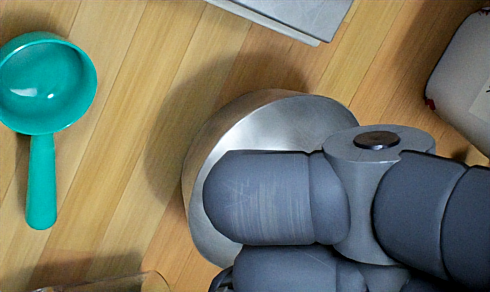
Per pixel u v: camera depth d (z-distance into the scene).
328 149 0.098
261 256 0.112
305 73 0.553
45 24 0.437
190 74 0.504
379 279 0.105
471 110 0.567
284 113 0.553
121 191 0.523
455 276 0.085
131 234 0.547
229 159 0.102
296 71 0.548
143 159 0.519
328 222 0.096
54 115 0.447
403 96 0.617
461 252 0.082
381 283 0.105
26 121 0.438
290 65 0.542
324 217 0.096
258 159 0.100
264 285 0.110
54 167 0.458
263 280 0.110
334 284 0.108
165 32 0.478
